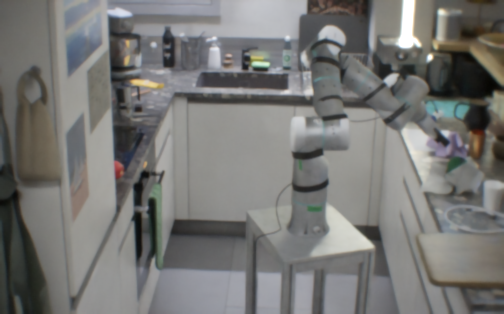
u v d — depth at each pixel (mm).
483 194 3028
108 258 2794
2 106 2132
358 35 4703
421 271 3163
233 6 4754
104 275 2733
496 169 3281
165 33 4755
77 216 2333
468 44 4342
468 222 2788
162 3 4764
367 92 2971
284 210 3019
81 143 2357
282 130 4385
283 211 3011
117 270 2962
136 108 3958
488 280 2349
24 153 2090
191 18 4795
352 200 4511
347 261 2721
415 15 4429
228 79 4765
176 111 4382
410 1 4398
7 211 2199
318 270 3167
